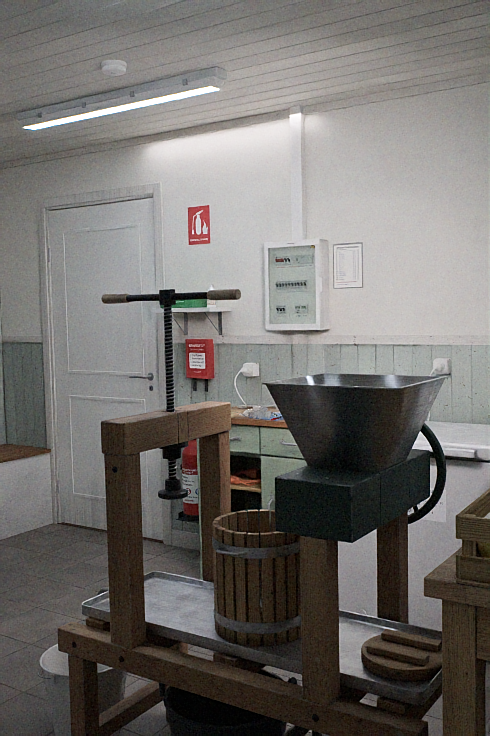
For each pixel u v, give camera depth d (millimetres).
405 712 1756
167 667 2056
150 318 4638
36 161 5038
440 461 2143
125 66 3204
